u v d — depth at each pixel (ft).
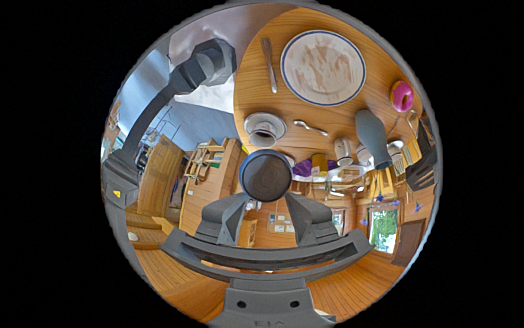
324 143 1.246
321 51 0.296
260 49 0.367
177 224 7.179
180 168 8.785
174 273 1.339
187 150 7.250
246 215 7.418
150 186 3.867
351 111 0.692
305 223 0.315
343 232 5.904
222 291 2.462
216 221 0.202
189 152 7.636
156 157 4.444
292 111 0.884
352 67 0.307
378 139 0.472
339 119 0.830
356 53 0.189
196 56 0.382
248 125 1.076
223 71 0.764
